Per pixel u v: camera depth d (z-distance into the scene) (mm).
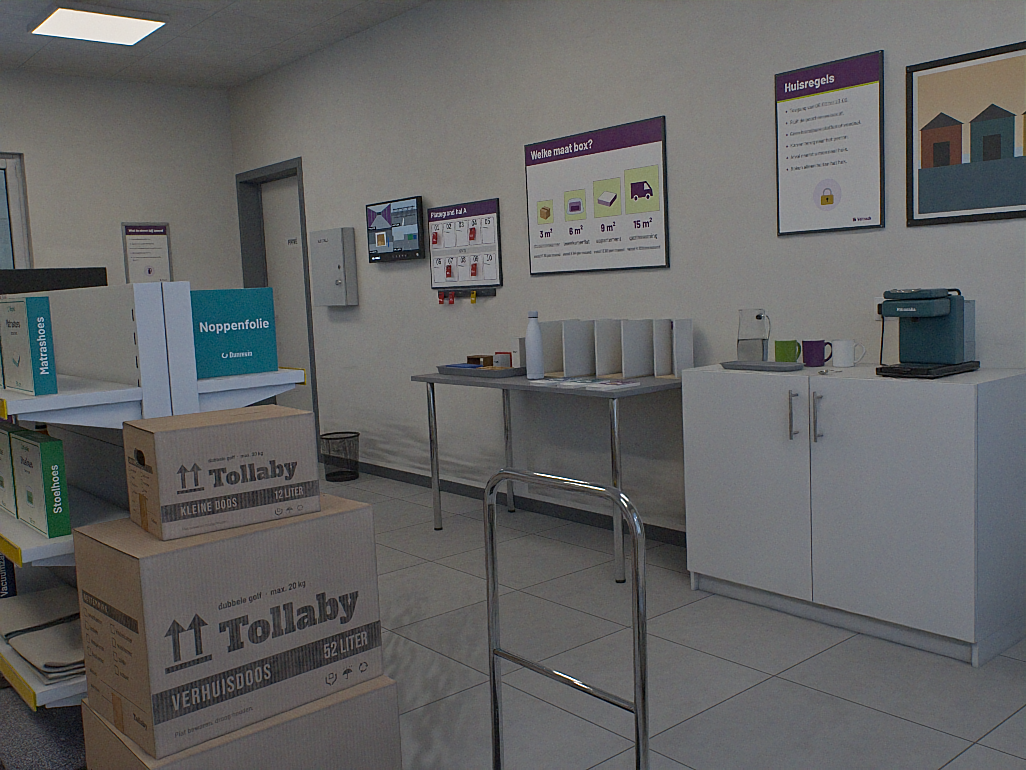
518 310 5021
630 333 4128
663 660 3040
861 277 3515
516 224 4965
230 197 7474
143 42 5923
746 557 3468
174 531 1735
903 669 2889
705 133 3988
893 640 3103
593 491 1660
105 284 4548
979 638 2872
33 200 6572
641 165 4253
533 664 1834
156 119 7080
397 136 5715
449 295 5414
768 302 3833
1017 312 3108
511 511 5096
